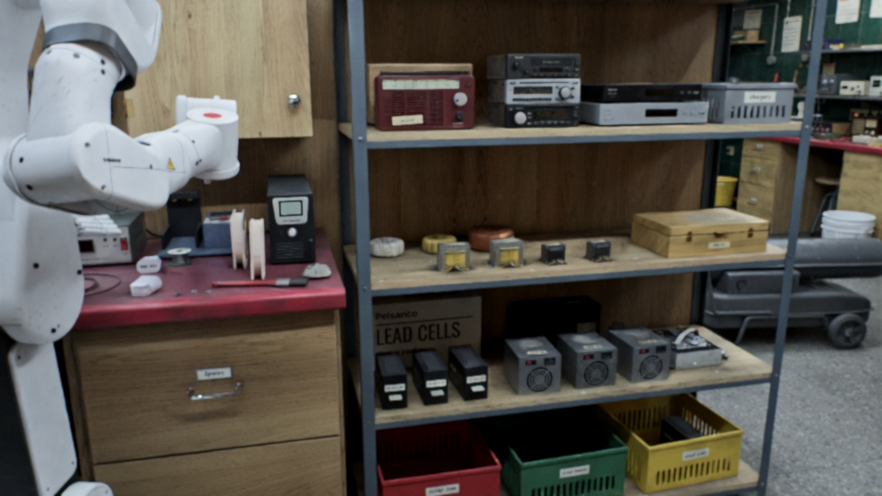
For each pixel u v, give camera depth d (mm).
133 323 1314
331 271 1533
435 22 1899
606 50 2030
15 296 925
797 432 2502
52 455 1084
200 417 1423
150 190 864
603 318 2242
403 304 1942
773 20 6316
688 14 2063
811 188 5579
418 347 1984
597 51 2025
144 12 932
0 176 933
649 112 1710
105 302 1331
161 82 1575
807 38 5932
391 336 1956
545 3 1956
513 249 1721
